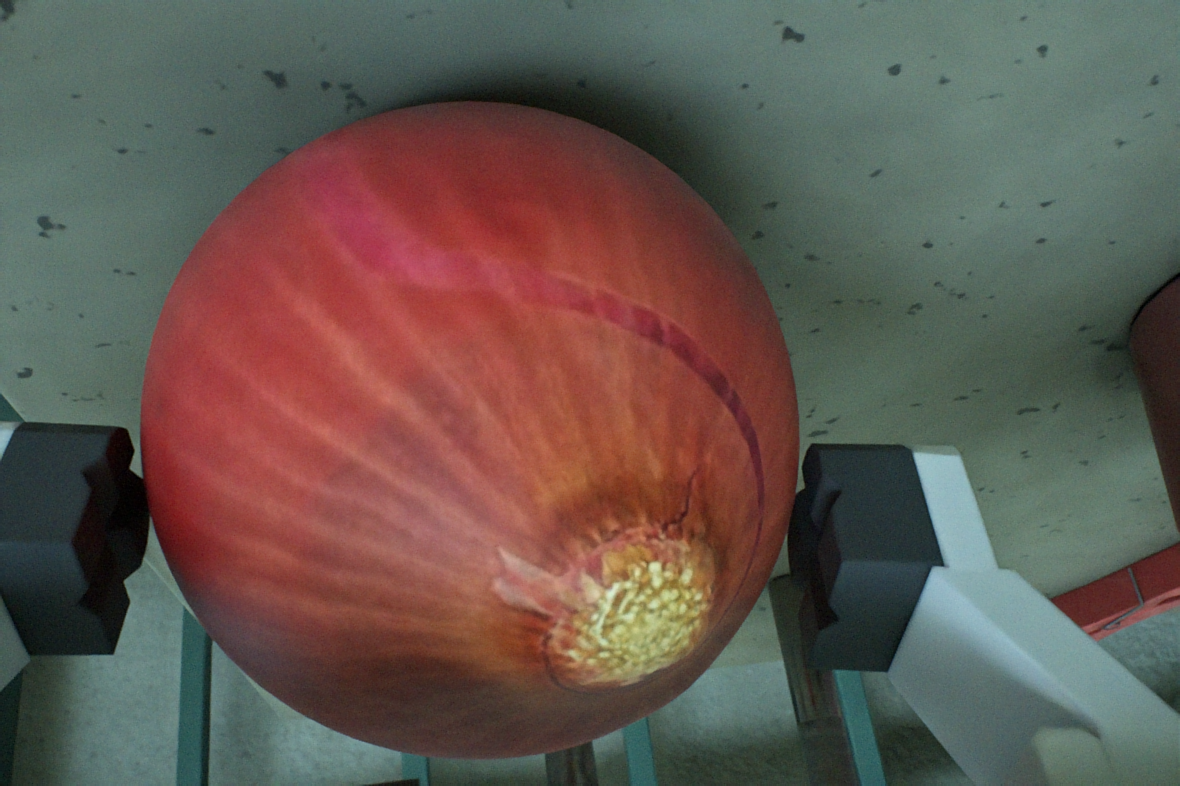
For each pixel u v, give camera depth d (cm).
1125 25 14.5
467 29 13.3
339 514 9.7
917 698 11.9
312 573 10.0
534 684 9.9
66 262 16.0
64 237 15.6
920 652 11.5
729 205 16.6
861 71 14.6
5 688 51.4
